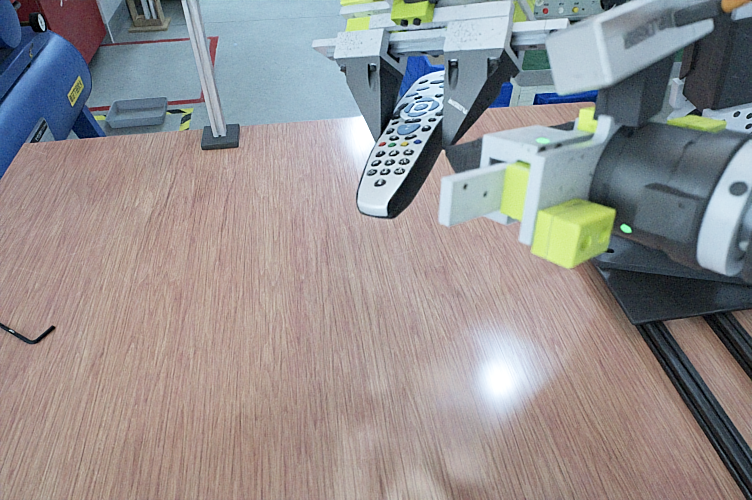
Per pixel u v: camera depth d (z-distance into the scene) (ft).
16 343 1.754
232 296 1.924
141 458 1.466
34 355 1.719
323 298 1.921
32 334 1.784
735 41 1.346
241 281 1.980
